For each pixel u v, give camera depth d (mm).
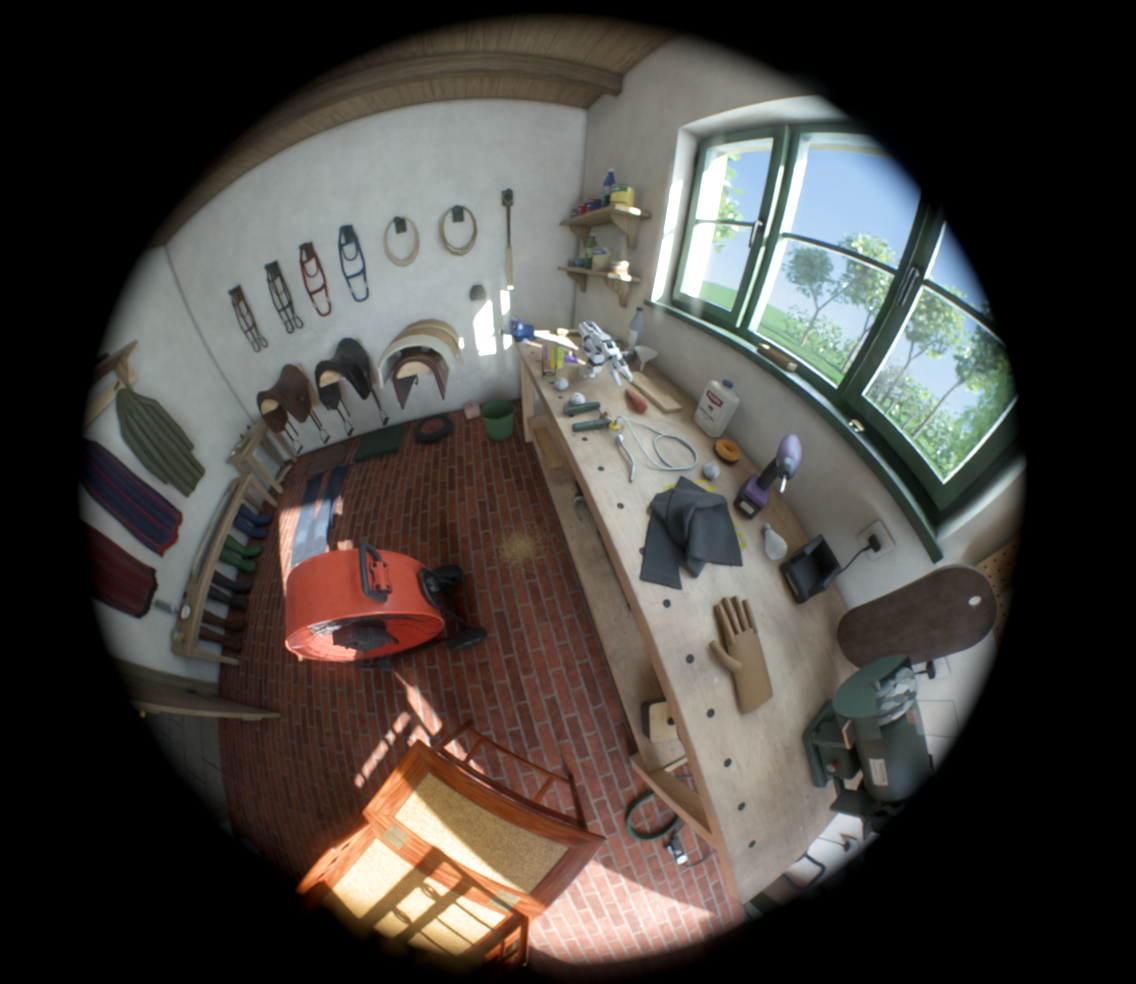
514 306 1668
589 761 693
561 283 1592
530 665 1006
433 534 1436
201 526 686
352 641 551
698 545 443
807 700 226
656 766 525
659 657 348
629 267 971
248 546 1072
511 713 846
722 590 416
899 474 233
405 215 840
